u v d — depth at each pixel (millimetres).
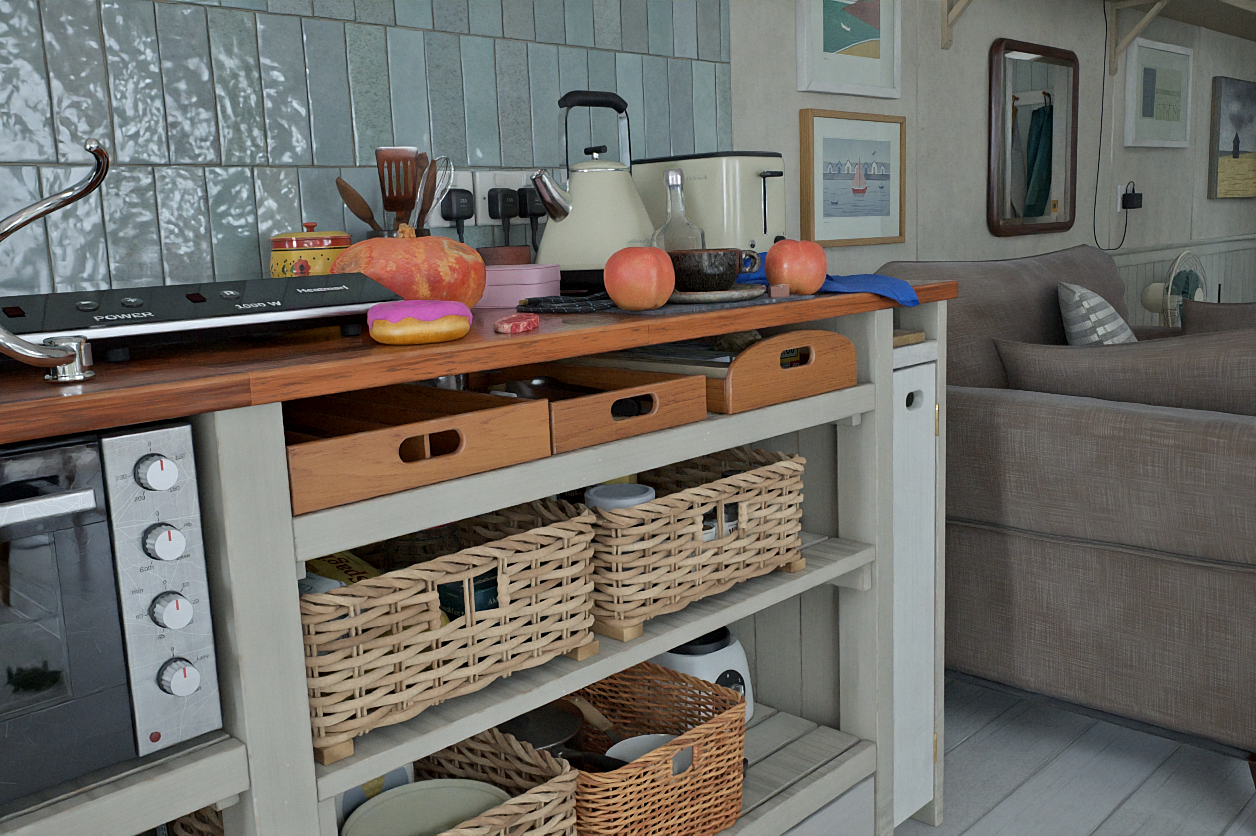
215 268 1489
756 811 1512
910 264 2205
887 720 1707
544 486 1168
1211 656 1781
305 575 1005
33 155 1319
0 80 1288
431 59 1701
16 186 1309
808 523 1764
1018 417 1890
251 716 950
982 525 2003
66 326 964
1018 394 1935
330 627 1017
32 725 837
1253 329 1754
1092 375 1921
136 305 1035
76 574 851
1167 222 3930
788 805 1540
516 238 1848
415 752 1079
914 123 2698
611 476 1237
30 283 1329
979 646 2076
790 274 1474
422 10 1682
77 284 1228
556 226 1688
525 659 1198
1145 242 3802
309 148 1569
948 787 1979
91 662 864
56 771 853
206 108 1461
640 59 2016
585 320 1269
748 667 1898
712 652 1720
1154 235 3854
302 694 983
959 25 2807
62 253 1351
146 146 1411
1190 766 2018
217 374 903
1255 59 4452
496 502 1124
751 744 1705
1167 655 1831
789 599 1814
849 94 2461
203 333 1064
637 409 1351
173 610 890
